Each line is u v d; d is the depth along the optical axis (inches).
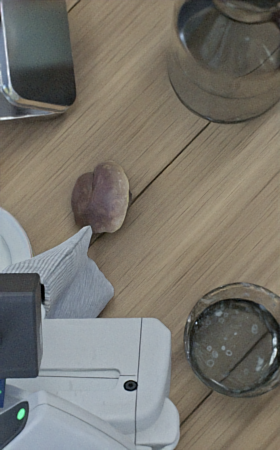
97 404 26.77
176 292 37.12
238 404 36.55
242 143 37.98
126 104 38.16
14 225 32.66
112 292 35.84
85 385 27.29
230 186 37.73
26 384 27.34
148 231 37.45
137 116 38.09
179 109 38.15
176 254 37.33
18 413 24.02
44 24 36.78
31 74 35.92
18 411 24.05
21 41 35.90
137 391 26.99
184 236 37.43
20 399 26.62
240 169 37.83
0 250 32.91
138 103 38.17
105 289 35.40
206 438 36.36
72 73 37.24
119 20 38.64
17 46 35.73
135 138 37.97
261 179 37.78
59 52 37.01
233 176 37.79
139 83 38.28
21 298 24.33
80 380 27.39
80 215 36.67
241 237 37.45
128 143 37.93
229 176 37.79
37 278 25.18
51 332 28.25
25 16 36.25
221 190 37.70
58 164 37.79
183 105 38.17
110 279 37.17
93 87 38.24
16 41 35.75
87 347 27.93
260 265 37.30
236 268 37.28
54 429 23.64
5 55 35.35
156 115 38.10
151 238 37.41
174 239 37.41
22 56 35.80
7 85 35.26
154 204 37.60
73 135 37.96
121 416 26.60
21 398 26.63
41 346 25.59
